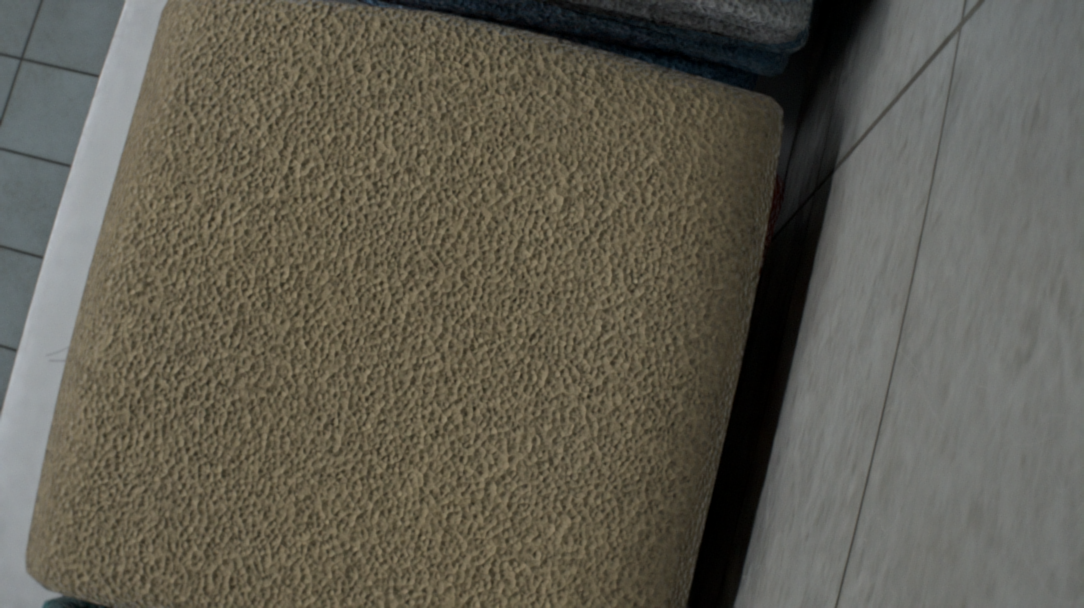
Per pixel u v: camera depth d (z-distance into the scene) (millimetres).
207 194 485
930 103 362
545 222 487
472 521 473
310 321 482
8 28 2207
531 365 481
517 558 470
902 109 400
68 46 2202
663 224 488
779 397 503
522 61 492
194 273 482
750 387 591
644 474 474
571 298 485
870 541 310
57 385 1251
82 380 481
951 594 239
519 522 472
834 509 358
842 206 468
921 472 282
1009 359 241
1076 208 223
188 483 476
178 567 471
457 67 491
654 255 487
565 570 469
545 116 490
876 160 424
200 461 477
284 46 493
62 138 2182
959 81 333
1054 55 255
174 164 487
